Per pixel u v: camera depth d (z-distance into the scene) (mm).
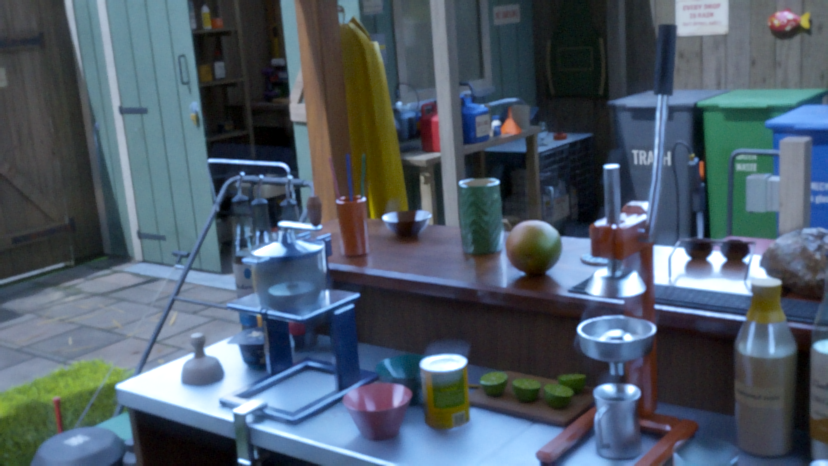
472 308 1835
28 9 6148
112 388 4328
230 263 6288
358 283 1957
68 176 6465
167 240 6241
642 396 1505
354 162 2994
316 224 1670
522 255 1767
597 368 1698
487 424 1598
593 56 6121
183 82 5741
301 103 5165
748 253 1790
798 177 3610
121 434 3192
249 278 2046
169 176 6088
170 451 1995
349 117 2967
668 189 5350
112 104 6285
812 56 5374
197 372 1866
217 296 5615
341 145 2891
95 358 4737
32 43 6159
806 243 1585
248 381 1865
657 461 1388
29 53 6178
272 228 6324
